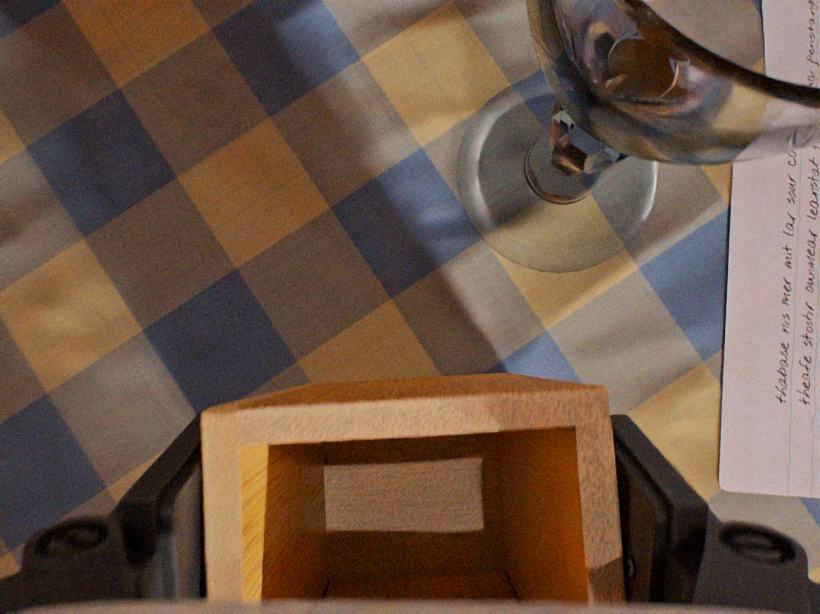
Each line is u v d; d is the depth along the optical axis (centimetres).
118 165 22.5
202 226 22.4
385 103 22.6
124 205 22.4
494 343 22.1
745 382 21.9
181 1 22.9
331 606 6.5
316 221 22.4
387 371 22.0
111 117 22.6
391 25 22.8
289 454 15.4
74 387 22.0
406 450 21.1
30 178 22.5
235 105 22.7
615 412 21.9
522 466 16.6
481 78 22.7
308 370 22.0
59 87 22.7
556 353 22.0
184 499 10.2
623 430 12.1
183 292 22.2
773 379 21.9
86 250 22.3
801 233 22.2
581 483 10.9
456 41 22.8
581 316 22.1
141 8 22.9
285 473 14.8
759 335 22.0
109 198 22.5
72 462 21.8
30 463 21.9
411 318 22.1
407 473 21.0
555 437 12.5
